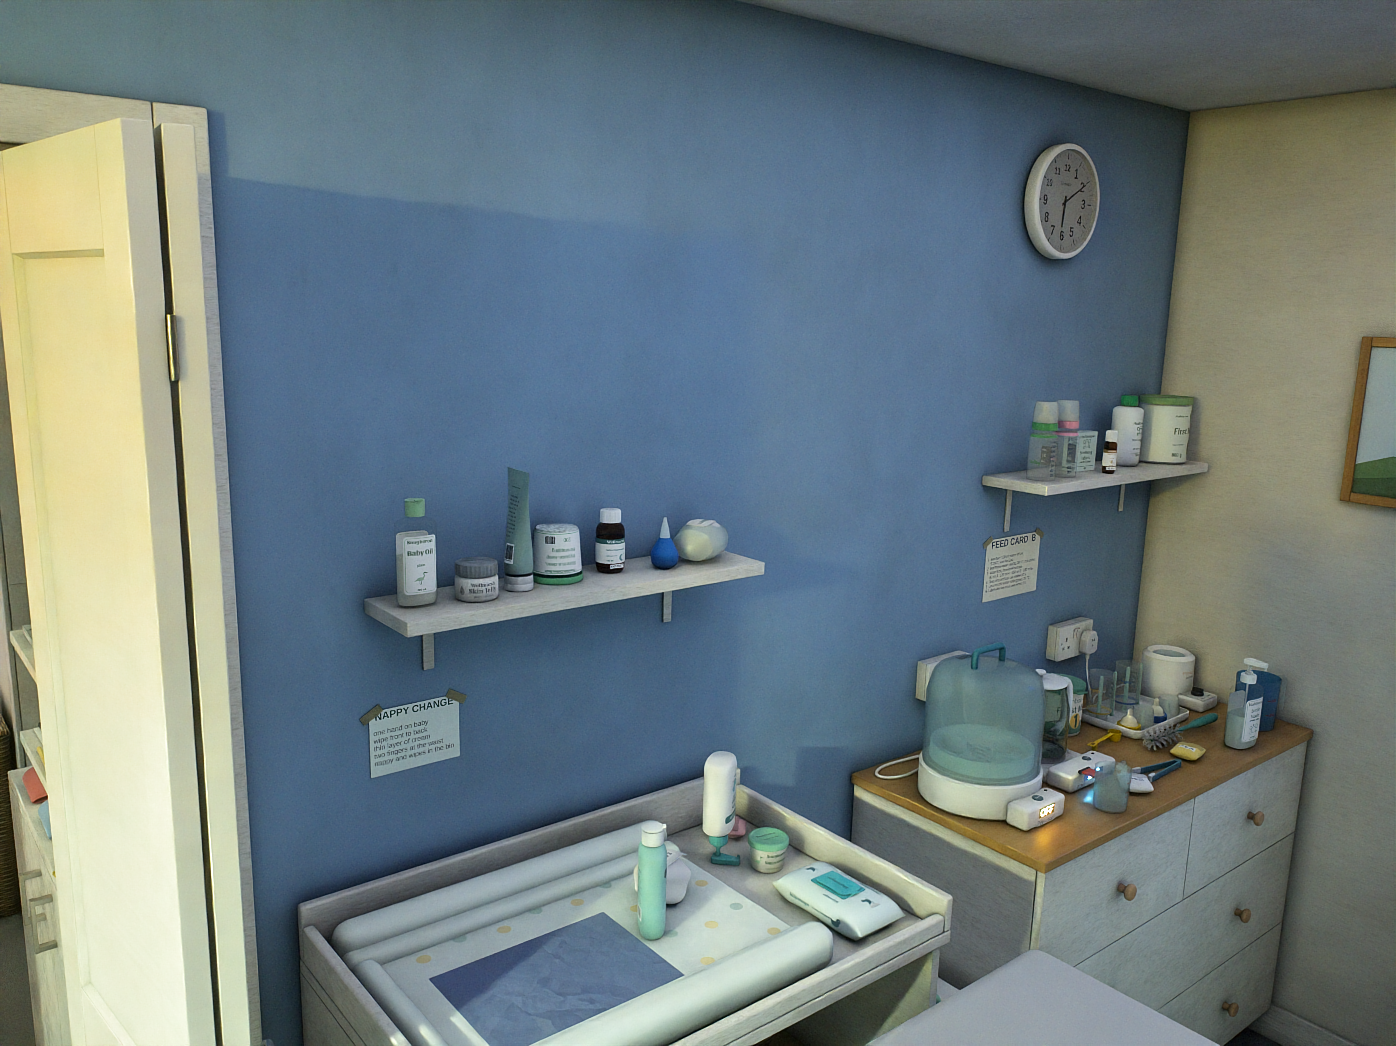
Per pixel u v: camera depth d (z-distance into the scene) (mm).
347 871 1694
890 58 2121
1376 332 2528
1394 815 2605
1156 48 2140
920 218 2248
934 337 2337
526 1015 1497
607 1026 1410
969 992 1597
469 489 1714
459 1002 1521
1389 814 2613
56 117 1283
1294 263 2650
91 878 1378
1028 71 2375
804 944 1611
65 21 1286
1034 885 2067
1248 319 2747
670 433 1941
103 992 1403
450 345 1654
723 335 1978
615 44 1743
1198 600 2923
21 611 3088
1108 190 2641
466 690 1771
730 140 1915
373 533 1628
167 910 1145
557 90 1694
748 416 2048
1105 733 2662
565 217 1739
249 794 1577
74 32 1293
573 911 1754
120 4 1317
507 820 1863
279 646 1569
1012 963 1675
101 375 1121
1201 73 2353
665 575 1818
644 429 1904
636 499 1919
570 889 1800
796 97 1991
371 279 1563
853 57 2061
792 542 2175
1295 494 2703
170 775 1093
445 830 1790
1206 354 2838
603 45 1730
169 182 1006
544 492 1800
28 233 1204
